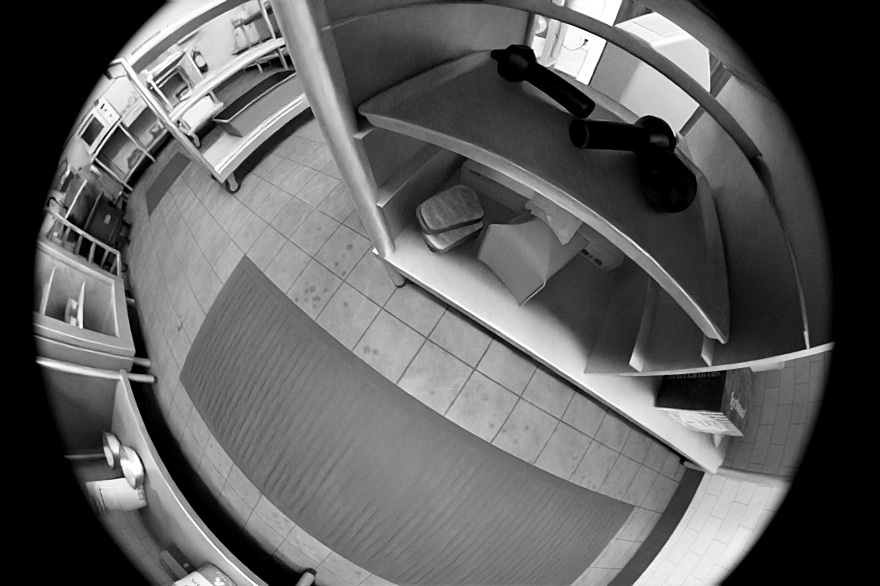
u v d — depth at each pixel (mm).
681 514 297
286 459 505
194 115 809
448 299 439
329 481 493
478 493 488
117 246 824
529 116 202
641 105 462
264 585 202
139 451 260
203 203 807
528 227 315
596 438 521
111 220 555
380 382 580
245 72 1759
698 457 293
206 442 495
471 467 512
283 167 825
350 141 196
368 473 505
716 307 131
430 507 477
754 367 248
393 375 588
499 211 493
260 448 508
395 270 487
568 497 466
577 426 537
